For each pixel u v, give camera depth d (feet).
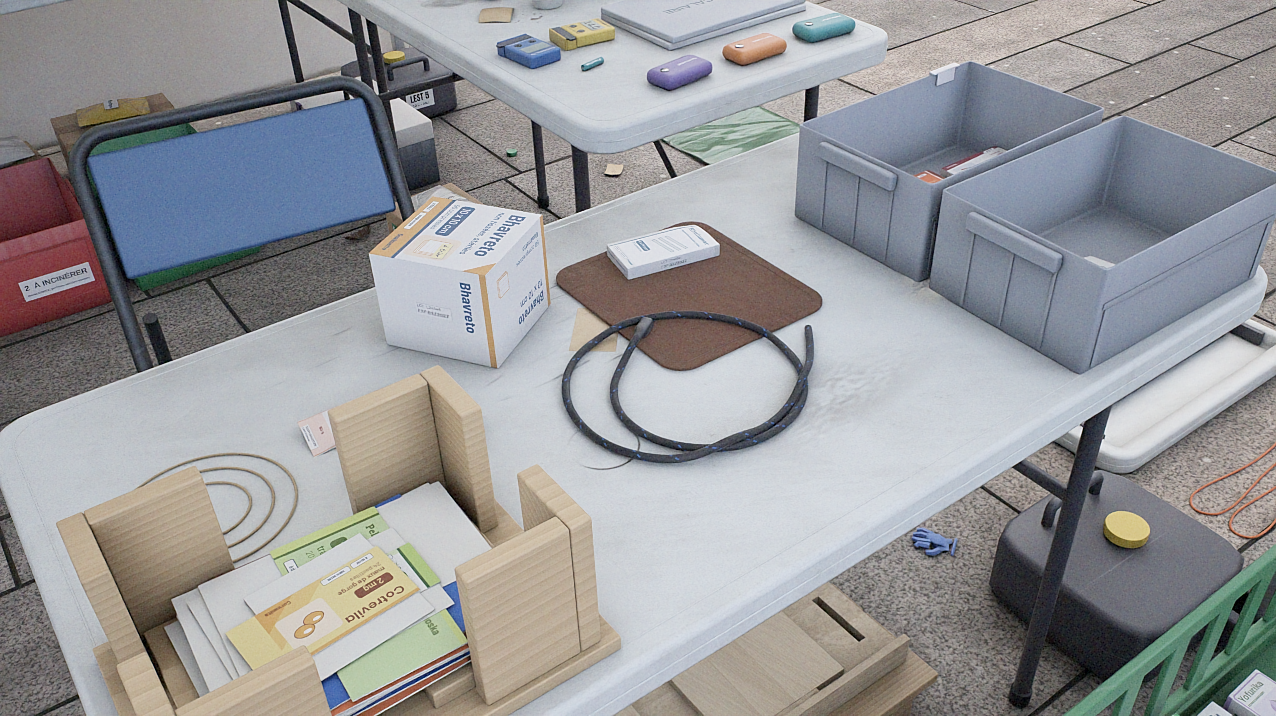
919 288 3.967
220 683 2.456
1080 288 3.396
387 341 3.767
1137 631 5.221
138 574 2.595
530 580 2.402
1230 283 3.859
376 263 3.576
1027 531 5.736
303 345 3.794
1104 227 4.249
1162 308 3.637
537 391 3.547
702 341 3.719
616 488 3.171
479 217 3.731
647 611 2.801
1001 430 3.326
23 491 3.235
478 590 2.316
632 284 4.020
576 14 6.409
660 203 4.537
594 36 5.986
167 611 2.695
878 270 4.073
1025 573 5.629
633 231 4.358
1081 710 3.449
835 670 5.203
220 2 10.692
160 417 3.497
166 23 10.457
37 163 9.036
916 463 3.219
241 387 3.611
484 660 2.439
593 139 5.189
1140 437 6.741
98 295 8.517
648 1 6.316
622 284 4.022
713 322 3.808
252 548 3.021
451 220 3.720
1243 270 3.870
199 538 2.649
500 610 2.390
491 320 3.533
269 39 11.131
